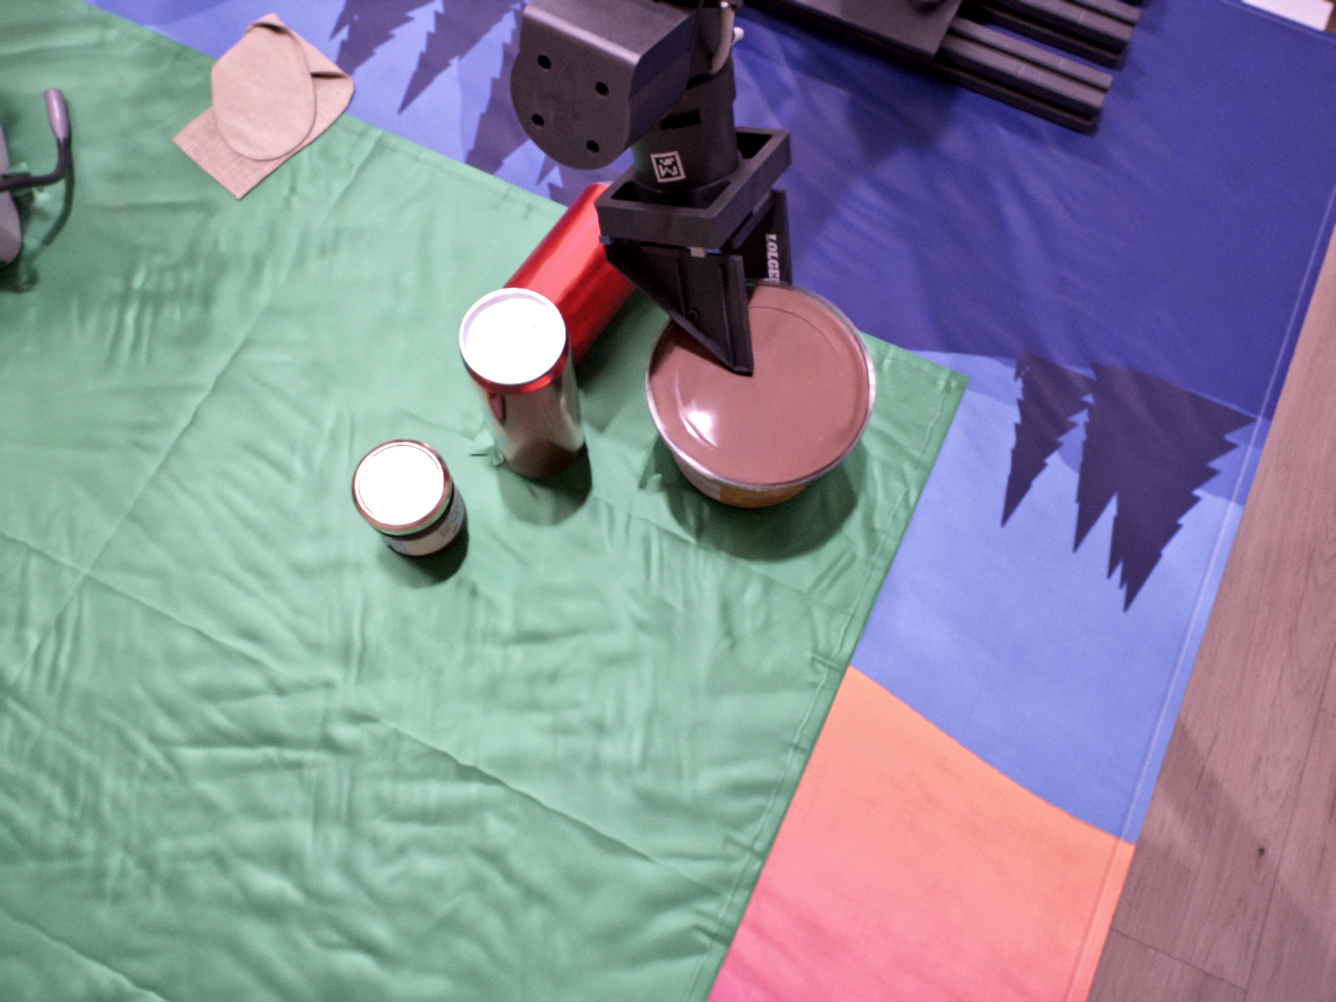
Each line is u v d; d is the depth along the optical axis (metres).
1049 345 0.720
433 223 0.741
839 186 0.756
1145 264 0.741
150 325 0.714
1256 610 1.527
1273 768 1.459
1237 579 1.541
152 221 0.738
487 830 0.617
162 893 0.604
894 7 0.761
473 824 0.618
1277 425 1.617
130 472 0.681
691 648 0.652
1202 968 1.379
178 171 0.751
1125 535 0.679
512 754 0.631
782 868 0.614
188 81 0.774
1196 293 0.734
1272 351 0.721
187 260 0.729
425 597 0.659
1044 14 0.775
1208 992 1.370
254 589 0.659
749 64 0.788
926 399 0.706
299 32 0.790
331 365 0.706
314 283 0.725
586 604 0.659
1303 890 1.410
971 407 0.705
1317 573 1.546
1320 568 1.548
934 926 0.606
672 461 0.680
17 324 0.712
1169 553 0.676
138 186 0.747
